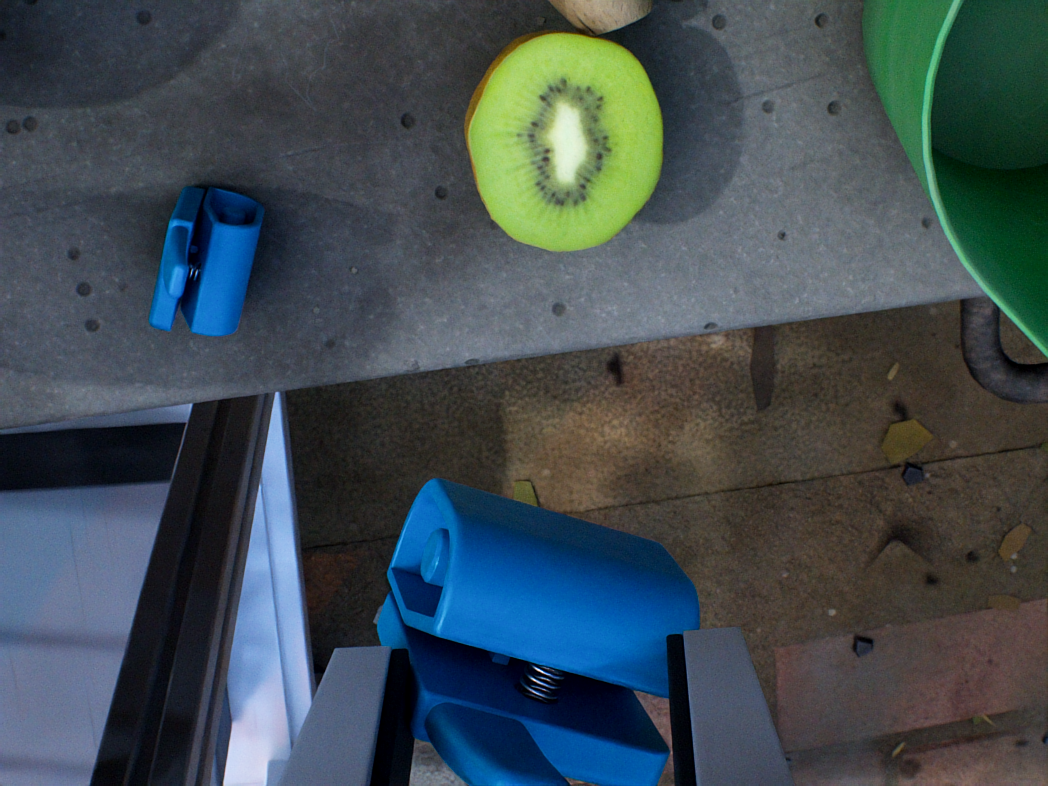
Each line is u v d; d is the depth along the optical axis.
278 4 0.528
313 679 1.431
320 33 0.532
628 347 1.478
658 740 0.231
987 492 1.541
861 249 0.564
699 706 0.210
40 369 0.561
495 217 0.514
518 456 1.505
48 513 1.223
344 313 0.561
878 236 0.563
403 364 0.569
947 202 0.491
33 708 1.273
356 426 1.487
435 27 0.533
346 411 1.482
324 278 0.557
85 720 1.279
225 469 1.052
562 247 0.520
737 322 0.571
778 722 1.612
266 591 1.364
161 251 0.551
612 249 0.559
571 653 0.227
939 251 0.566
